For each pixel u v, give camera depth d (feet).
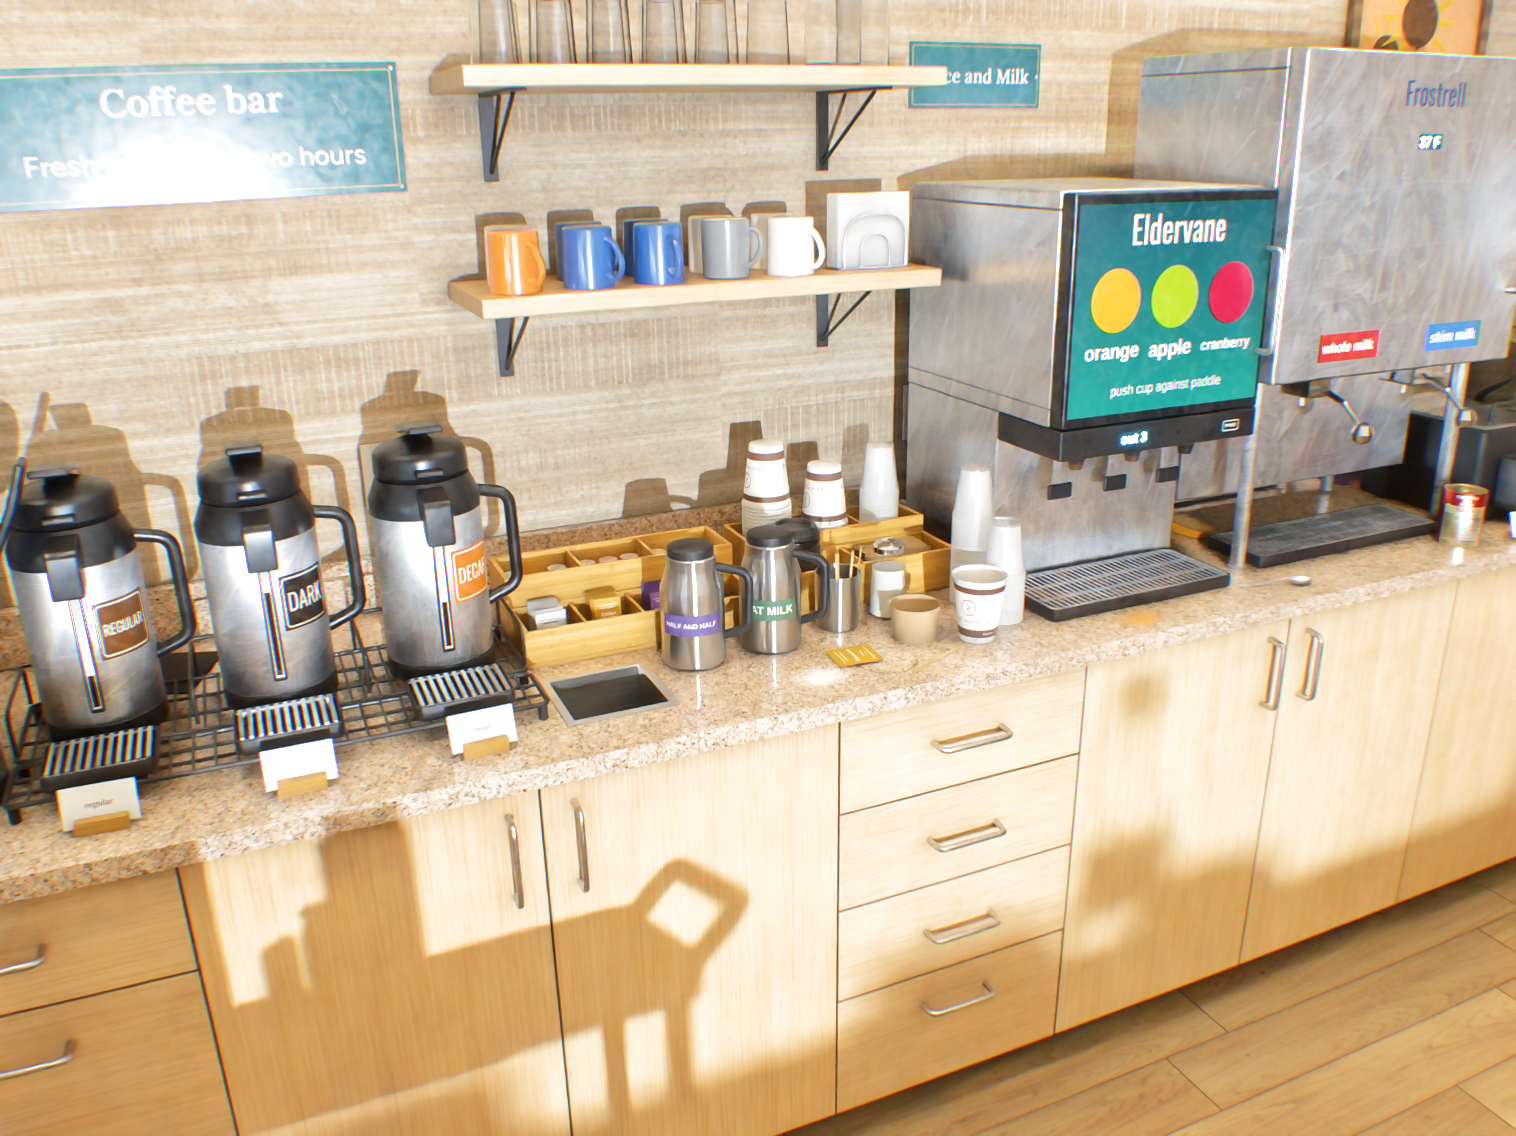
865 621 6.761
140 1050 4.993
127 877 4.657
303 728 5.389
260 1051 5.223
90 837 4.740
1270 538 7.759
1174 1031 7.839
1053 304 6.196
